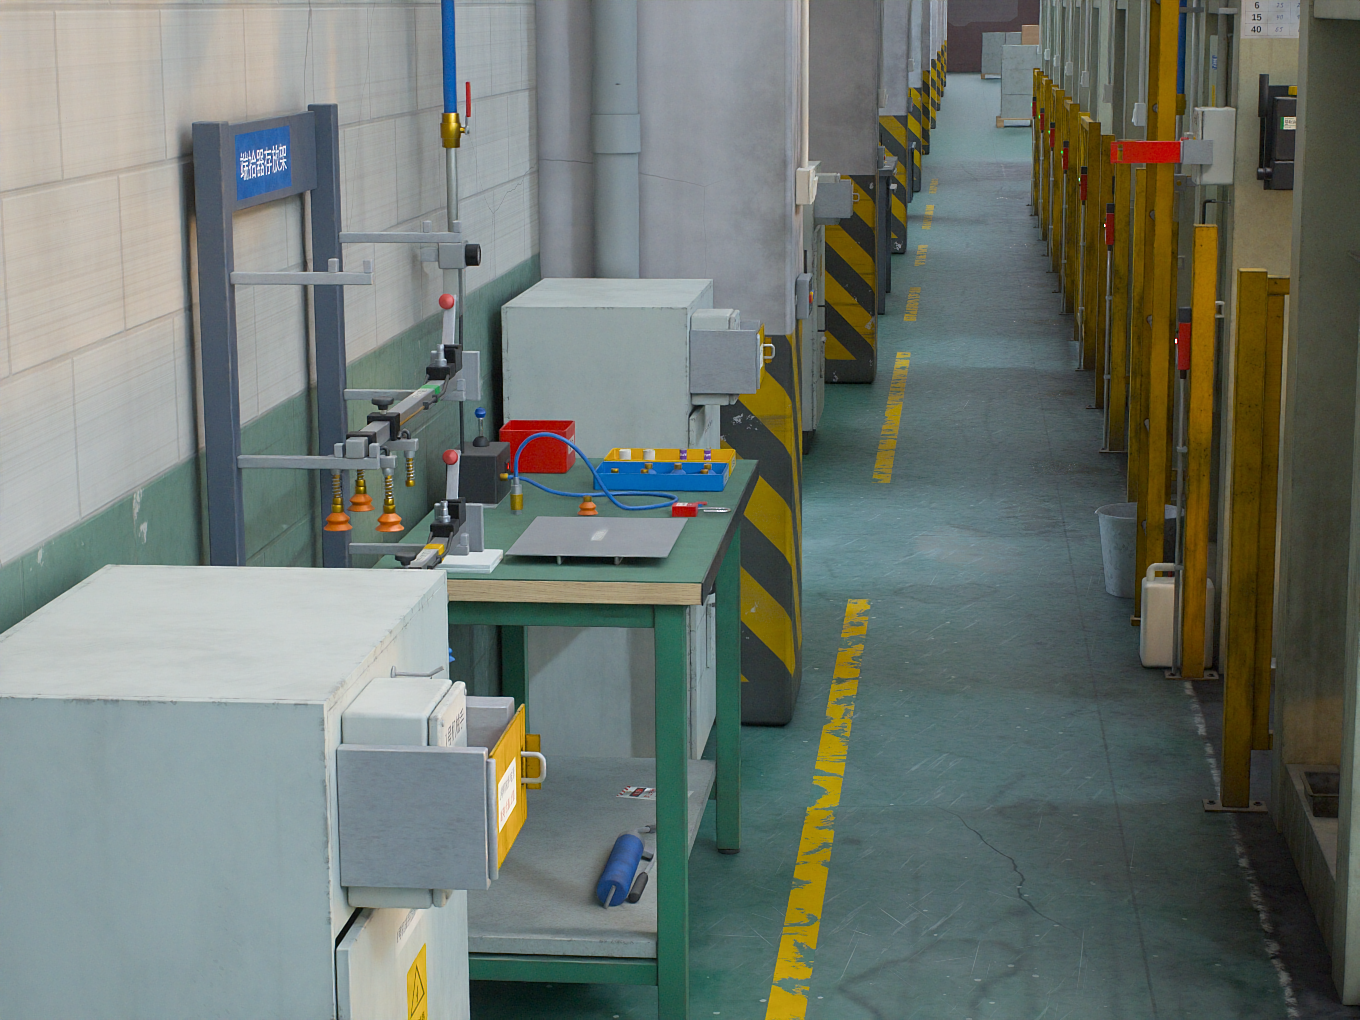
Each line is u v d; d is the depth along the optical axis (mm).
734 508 5007
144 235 3332
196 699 2498
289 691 2525
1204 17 7778
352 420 4484
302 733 2488
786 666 6587
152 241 3365
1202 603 7003
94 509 3153
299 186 3979
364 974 2594
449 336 4157
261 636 2747
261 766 2498
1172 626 7143
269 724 2490
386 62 4711
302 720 2485
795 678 6764
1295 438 5580
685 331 5710
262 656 2662
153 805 2518
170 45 3430
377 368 4671
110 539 3214
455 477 4207
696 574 4431
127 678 2579
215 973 2544
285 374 4036
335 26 4326
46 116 2971
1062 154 16277
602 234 6304
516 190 6097
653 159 6377
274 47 3946
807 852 5642
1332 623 5646
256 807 2507
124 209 3251
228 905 2529
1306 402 5563
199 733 2499
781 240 6380
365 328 4573
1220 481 7116
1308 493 5599
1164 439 7194
